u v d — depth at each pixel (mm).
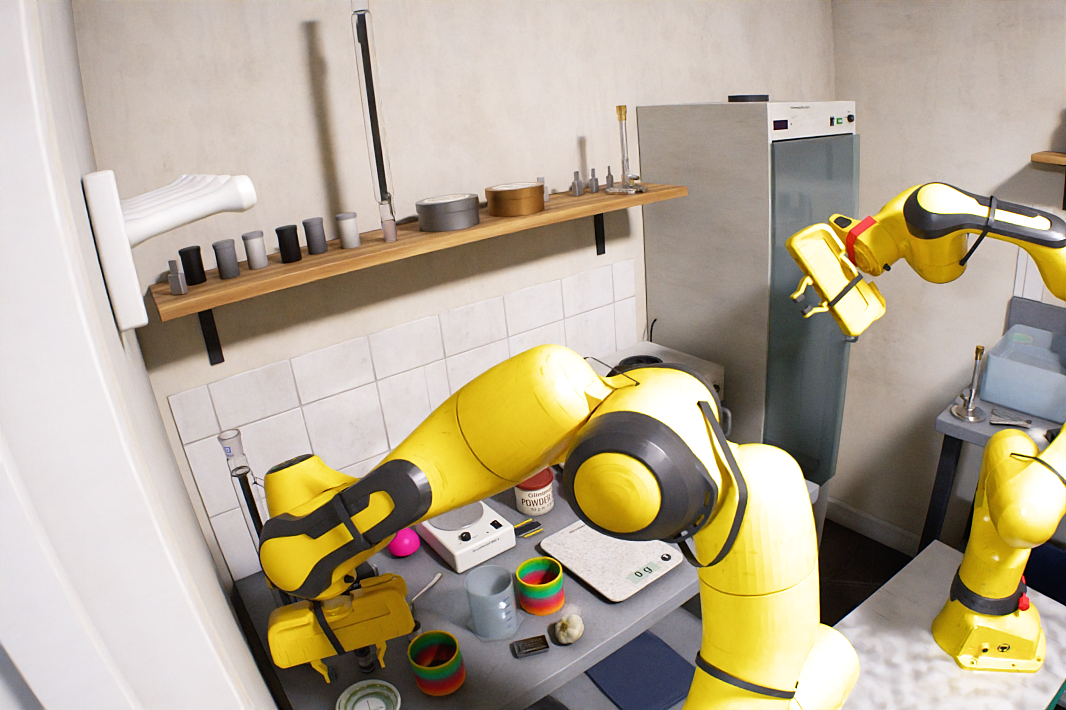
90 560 171
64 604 157
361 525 601
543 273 1399
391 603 820
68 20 507
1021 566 843
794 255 1017
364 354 1192
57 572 156
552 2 1242
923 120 1710
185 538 332
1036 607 973
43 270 148
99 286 263
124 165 872
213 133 942
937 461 1972
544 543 1166
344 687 887
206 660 201
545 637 951
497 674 900
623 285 1540
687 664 1501
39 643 154
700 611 1756
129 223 332
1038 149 1444
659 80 1463
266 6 933
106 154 851
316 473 755
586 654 924
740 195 1277
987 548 871
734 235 1321
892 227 962
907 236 959
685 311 1504
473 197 1063
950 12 1521
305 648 783
